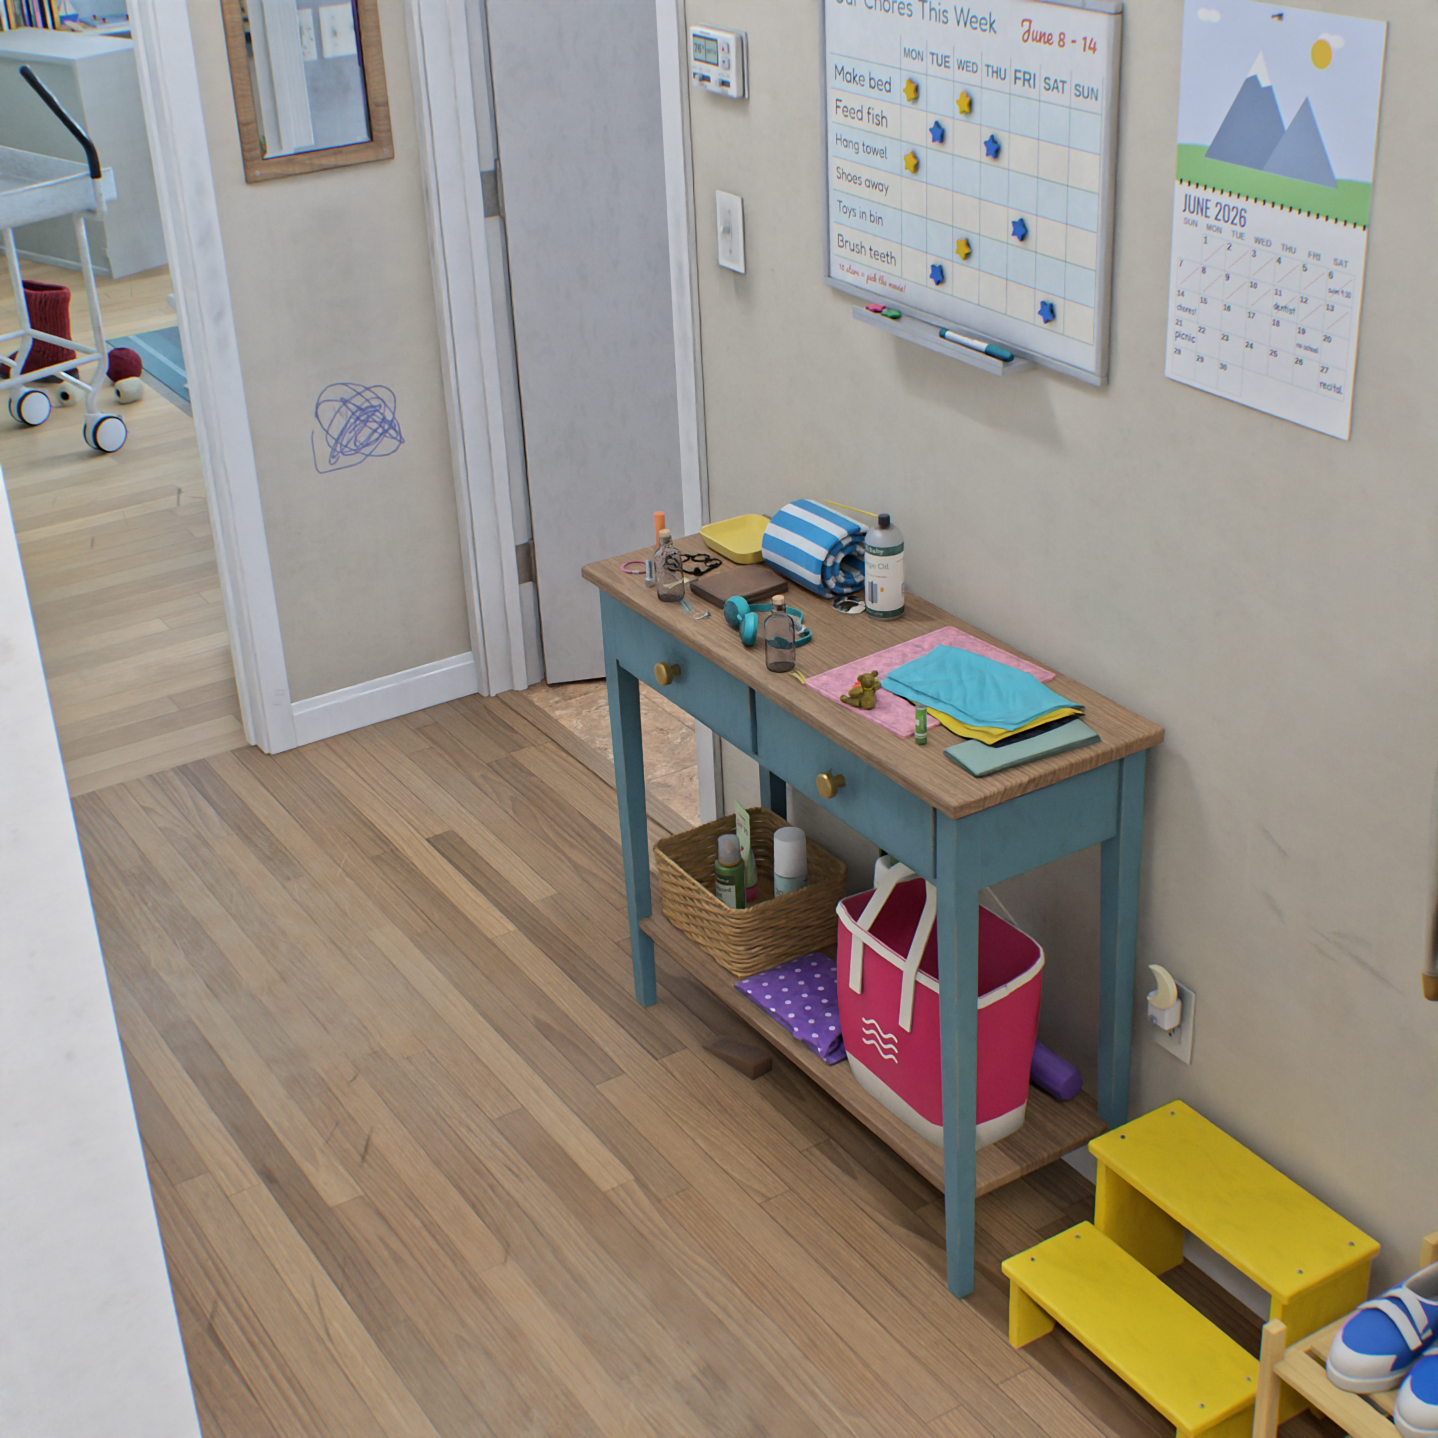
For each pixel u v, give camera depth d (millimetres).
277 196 3980
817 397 3165
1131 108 2438
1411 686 2318
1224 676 2571
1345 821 2463
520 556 4491
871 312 2886
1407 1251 2577
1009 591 2892
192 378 4076
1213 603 2552
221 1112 3340
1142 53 2399
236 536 4177
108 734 4509
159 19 3736
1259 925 2643
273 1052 3475
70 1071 1364
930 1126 2896
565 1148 3223
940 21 2668
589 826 4075
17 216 5569
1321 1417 2679
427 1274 2991
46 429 6271
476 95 4063
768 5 2993
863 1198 3091
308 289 4079
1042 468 2758
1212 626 2564
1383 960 2473
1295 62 2212
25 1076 1349
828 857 3361
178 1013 3585
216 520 4207
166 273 7741
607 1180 3153
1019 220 2634
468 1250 3031
